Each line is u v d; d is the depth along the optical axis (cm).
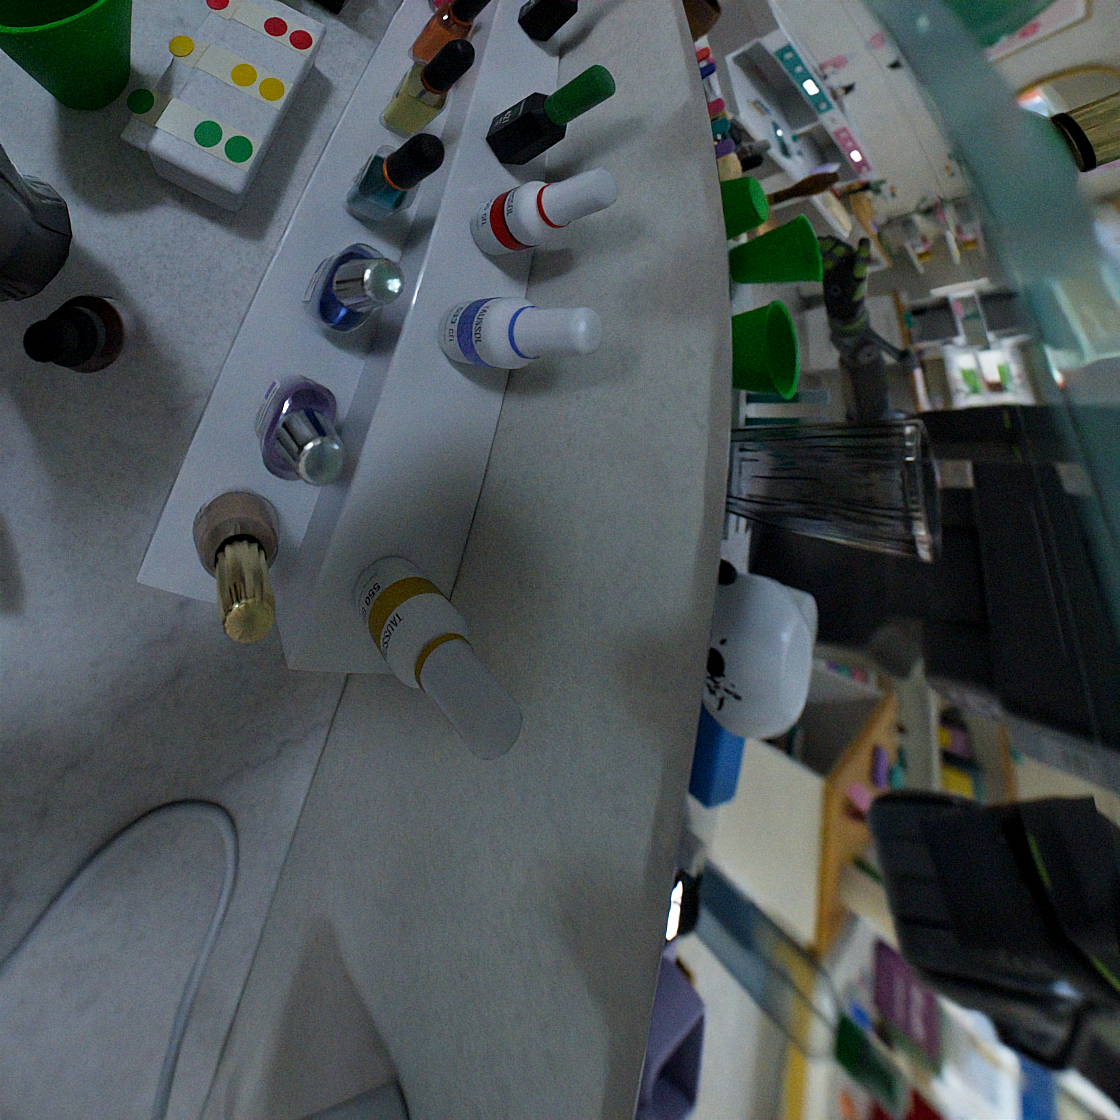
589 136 23.1
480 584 11.4
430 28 26.1
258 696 10.0
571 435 13.1
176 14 24.8
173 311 17.8
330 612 9.9
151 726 7.6
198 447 13.4
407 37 29.5
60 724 6.2
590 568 8.9
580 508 10.7
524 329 13.3
